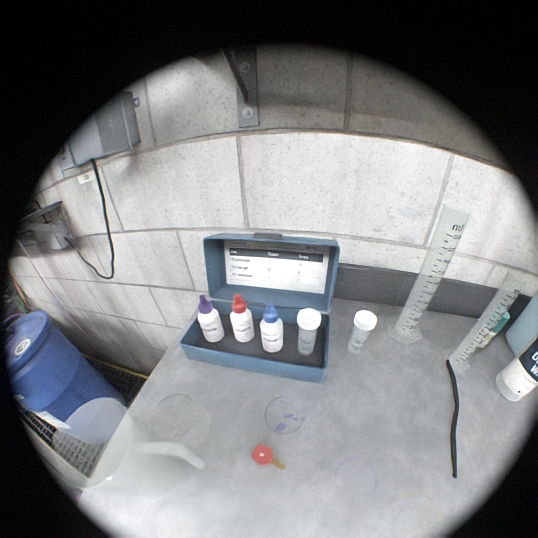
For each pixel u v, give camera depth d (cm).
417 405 28.9
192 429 27.3
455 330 40.3
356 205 38.4
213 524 18.6
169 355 37.2
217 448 25.5
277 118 30.3
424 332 40.3
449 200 32.6
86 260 65.2
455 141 25.2
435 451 23.4
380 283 43.4
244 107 29.3
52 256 68.1
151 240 54.0
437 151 27.6
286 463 24.2
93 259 64.0
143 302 74.4
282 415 29.1
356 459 24.1
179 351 38.0
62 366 60.5
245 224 46.2
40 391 51.5
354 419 28.2
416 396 30.0
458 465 21.4
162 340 90.5
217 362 34.6
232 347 37.1
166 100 29.1
